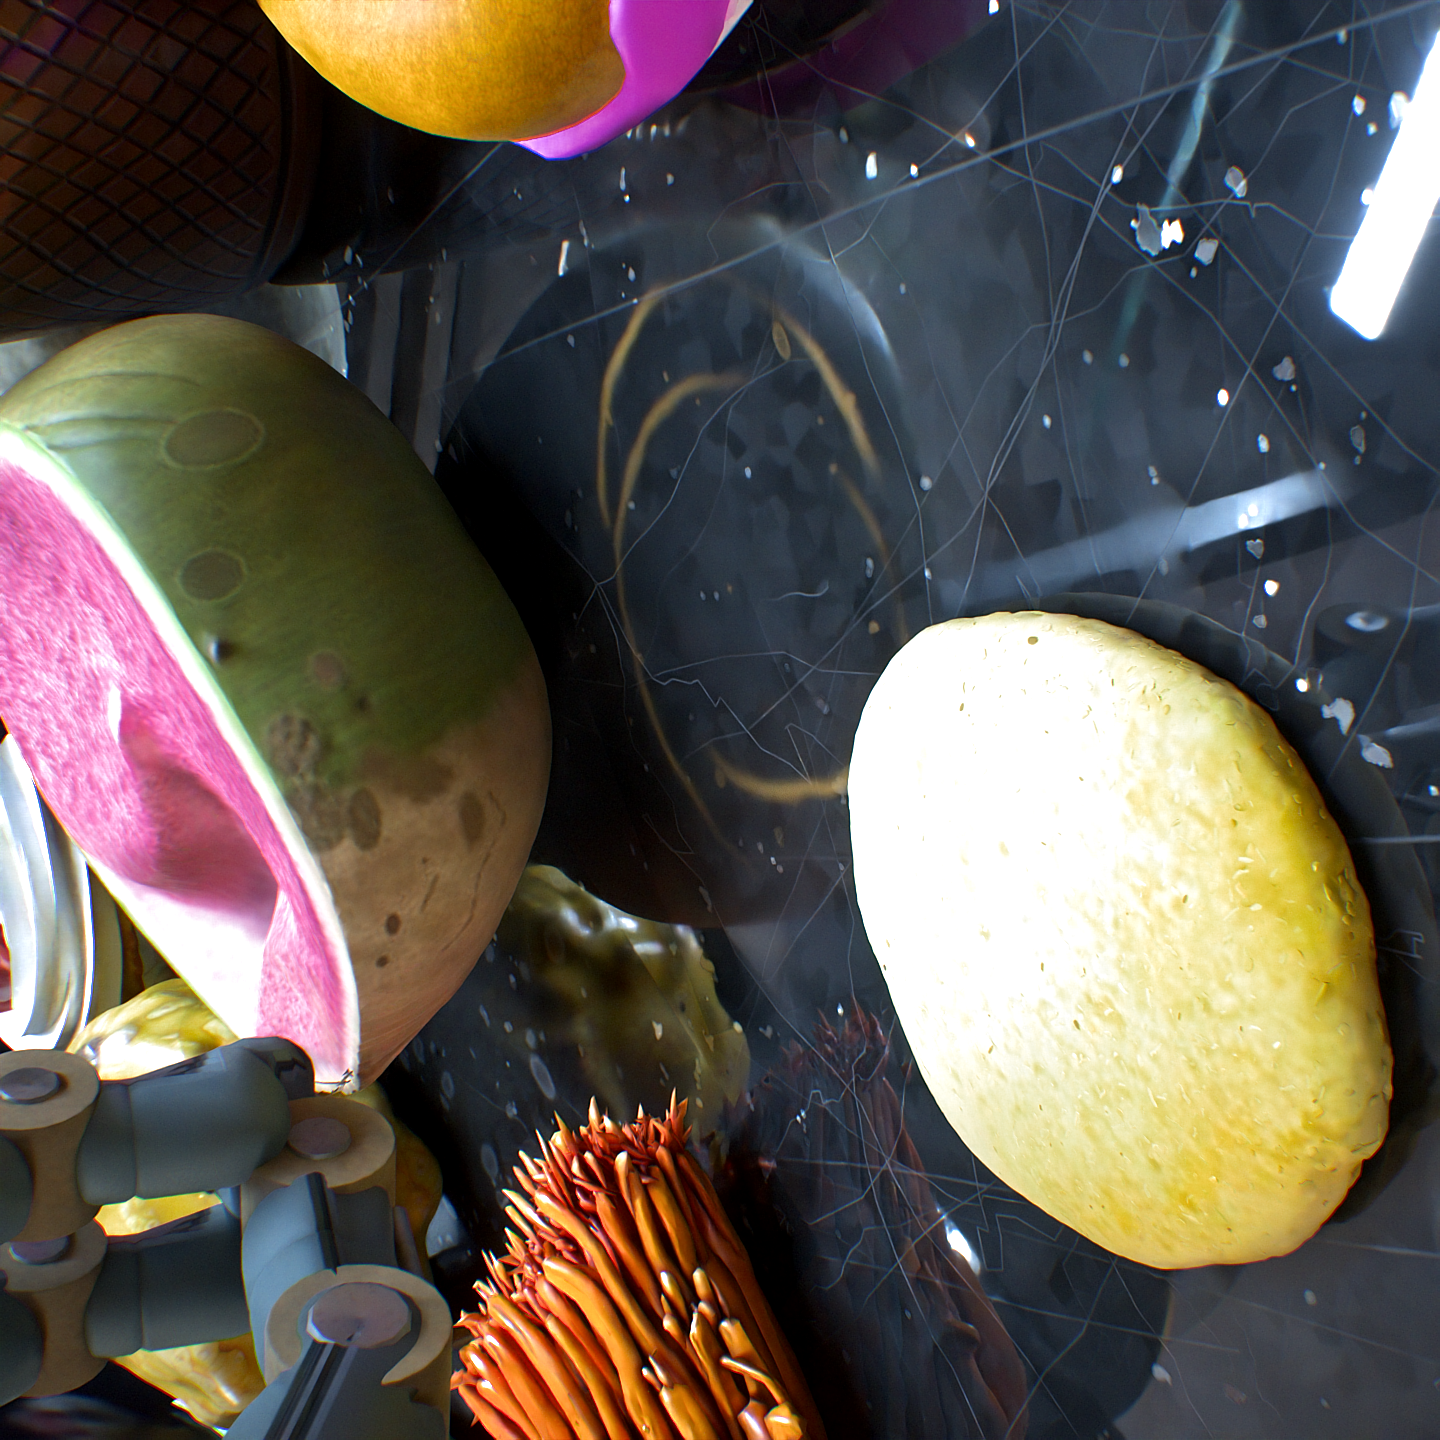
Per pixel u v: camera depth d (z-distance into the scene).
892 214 0.237
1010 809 0.227
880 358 0.245
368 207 0.334
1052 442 0.226
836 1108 0.292
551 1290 0.312
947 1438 0.291
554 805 0.334
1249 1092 0.211
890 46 0.231
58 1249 0.238
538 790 0.302
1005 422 0.231
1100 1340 0.258
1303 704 0.208
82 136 0.314
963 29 0.221
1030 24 0.214
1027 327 0.225
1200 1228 0.224
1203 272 0.204
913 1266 0.287
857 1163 0.291
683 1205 0.302
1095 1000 0.224
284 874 0.300
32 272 0.325
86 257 0.328
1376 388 0.192
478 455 0.326
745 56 0.251
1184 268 0.206
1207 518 0.212
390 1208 0.239
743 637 0.281
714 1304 0.300
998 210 0.224
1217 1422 0.245
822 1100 0.294
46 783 0.357
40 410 0.288
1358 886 0.206
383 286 0.336
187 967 0.353
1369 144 0.186
